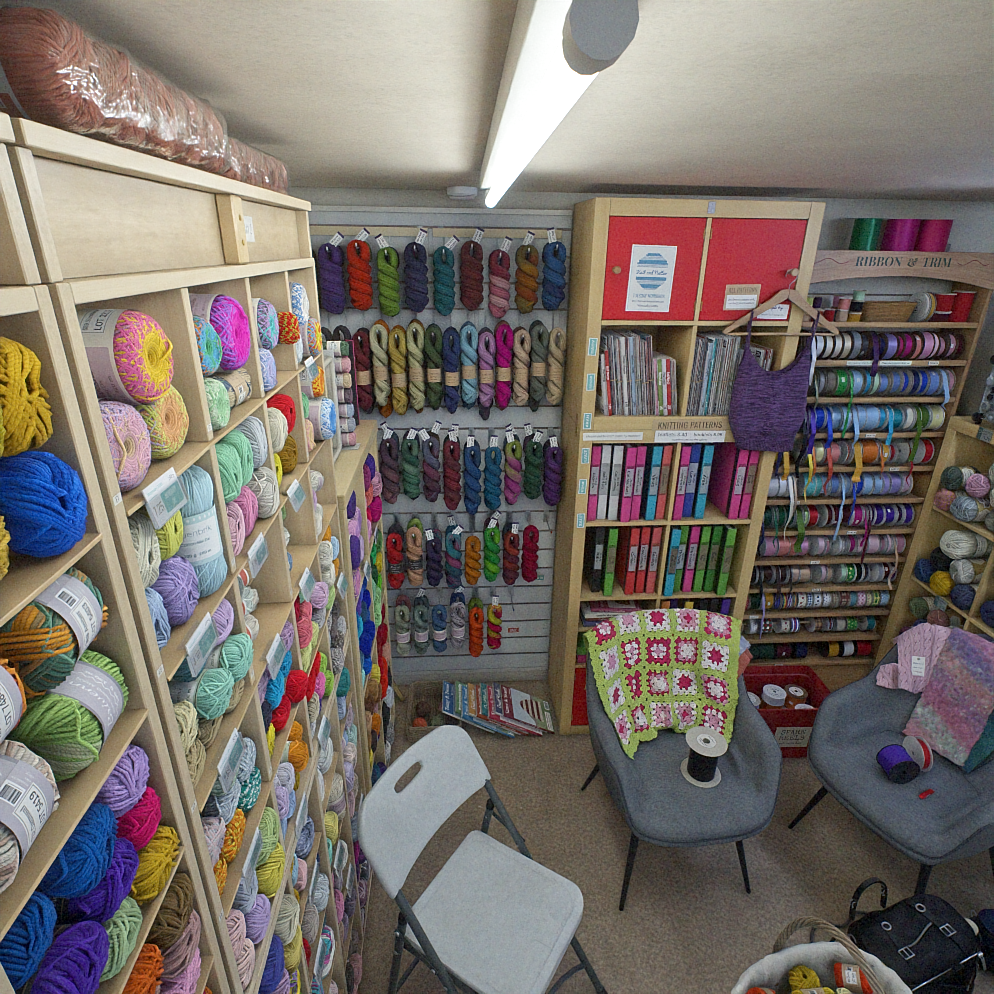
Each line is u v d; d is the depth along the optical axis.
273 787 1.063
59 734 0.513
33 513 0.474
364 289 2.242
